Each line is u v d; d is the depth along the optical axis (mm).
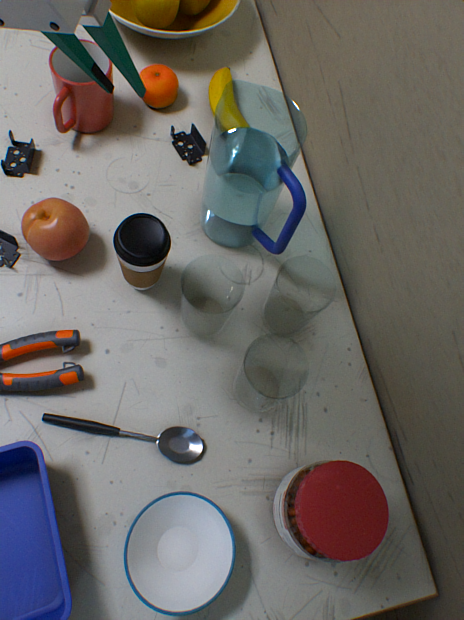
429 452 600
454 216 503
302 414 656
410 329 604
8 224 683
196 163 771
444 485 580
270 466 625
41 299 653
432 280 551
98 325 653
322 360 688
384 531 505
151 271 613
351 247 718
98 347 642
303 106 810
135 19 843
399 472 650
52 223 609
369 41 606
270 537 595
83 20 352
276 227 753
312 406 662
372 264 669
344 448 649
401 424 653
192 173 763
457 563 576
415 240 571
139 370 641
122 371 637
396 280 619
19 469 573
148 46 840
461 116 475
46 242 614
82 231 634
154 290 684
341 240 745
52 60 681
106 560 558
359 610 583
